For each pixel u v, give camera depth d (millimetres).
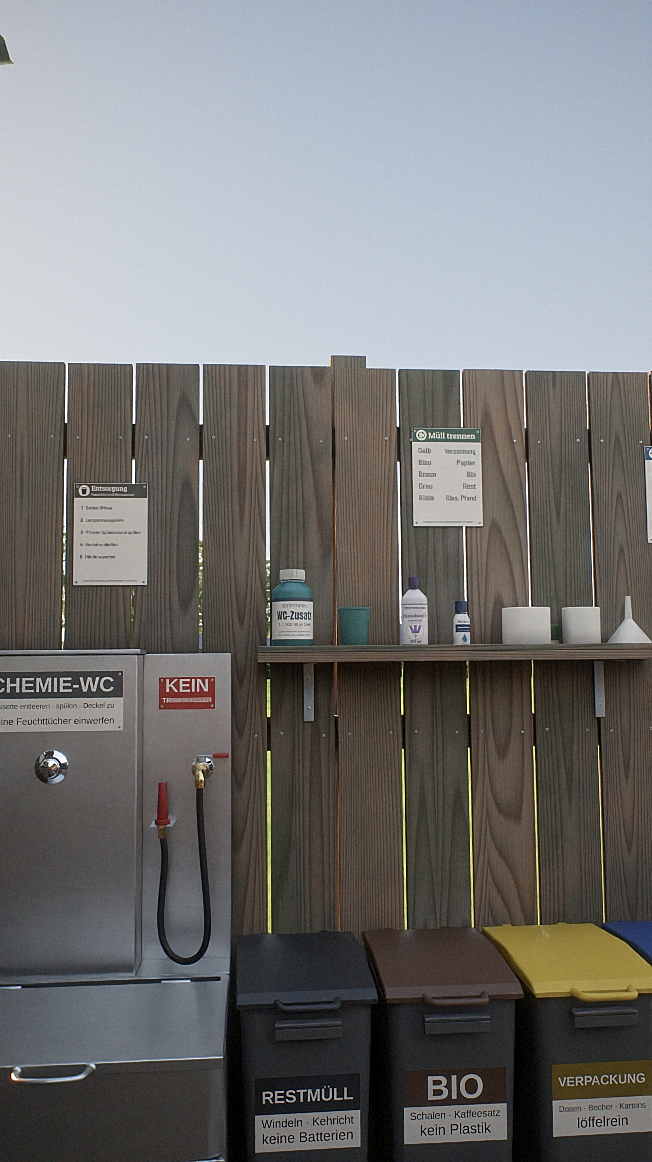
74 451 2206
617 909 2222
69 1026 1699
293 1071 1698
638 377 2336
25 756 2009
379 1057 1900
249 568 2216
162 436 2225
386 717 2214
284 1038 1670
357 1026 1712
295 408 2258
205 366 2248
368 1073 1724
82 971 1983
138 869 2048
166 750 2137
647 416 2329
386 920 2176
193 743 2143
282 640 2088
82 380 2221
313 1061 1702
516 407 2304
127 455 2216
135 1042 1626
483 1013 1716
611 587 2286
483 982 1750
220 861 2126
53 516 2189
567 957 1869
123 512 2199
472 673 2241
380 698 2217
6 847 1991
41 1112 1540
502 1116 1724
